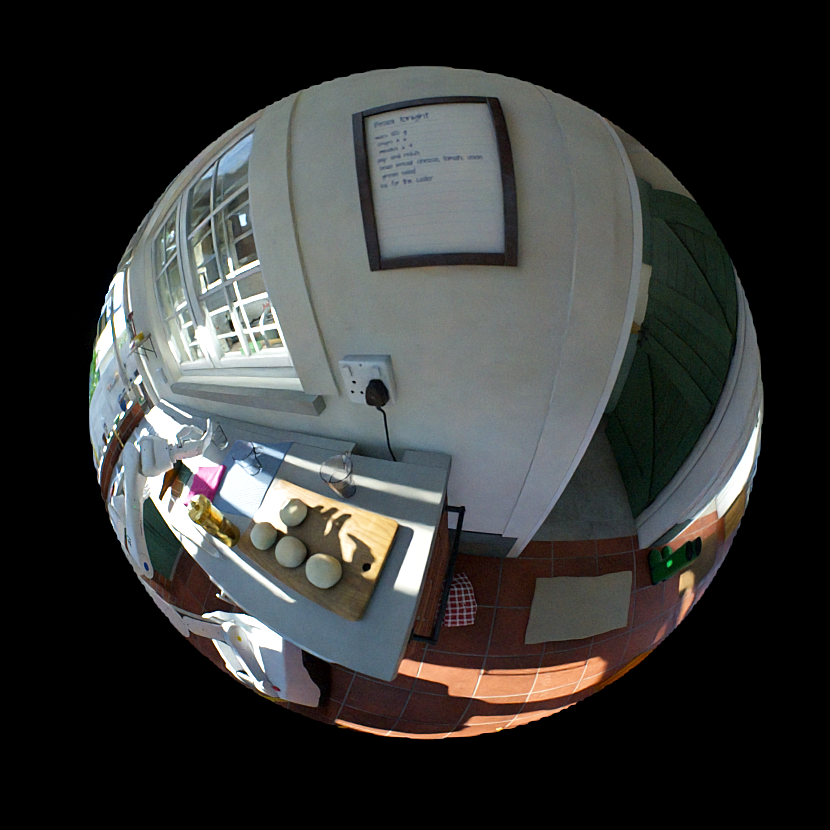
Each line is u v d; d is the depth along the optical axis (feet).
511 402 1.746
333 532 1.595
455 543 1.990
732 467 1.246
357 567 1.381
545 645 2.248
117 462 1.975
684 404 2.566
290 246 1.294
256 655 1.421
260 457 2.315
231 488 1.967
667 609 1.403
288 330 1.745
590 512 4.149
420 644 1.973
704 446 1.924
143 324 2.413
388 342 1.674
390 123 0.693
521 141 0.671
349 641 0.983
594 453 5.337
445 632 2.811
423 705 1.495
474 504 2.754
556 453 1.902
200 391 2.615
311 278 1.470
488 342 1.506
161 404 3.764
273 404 2.230
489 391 1.734
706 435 1.922
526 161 0.759
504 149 0.713
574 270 1.066
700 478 1.891
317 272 1.435
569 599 2.841
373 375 1.723
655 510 2.990
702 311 1.740
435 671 2.183
